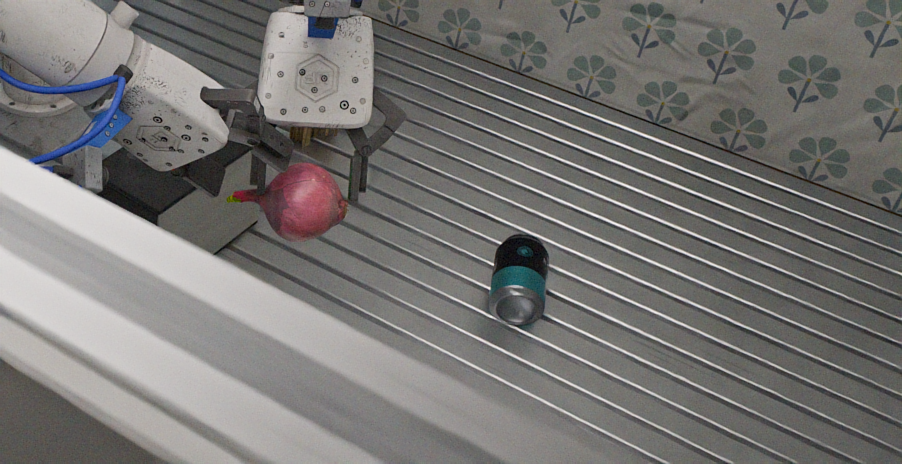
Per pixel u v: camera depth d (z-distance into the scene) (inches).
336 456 5.87
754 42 56.31
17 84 37.06
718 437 45.92
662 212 56.17
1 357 6.39
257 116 37.99
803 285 52.47
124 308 7.02
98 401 6.12
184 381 6.23
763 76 56.89
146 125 38.61
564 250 54.28
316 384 6.37
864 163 56.07
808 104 56.26
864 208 56.58
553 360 48.88
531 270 49.67
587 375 48.27
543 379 48.08
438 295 52.04
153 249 7.02
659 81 60.31
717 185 58.11
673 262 53.52
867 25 52.82
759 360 49.14
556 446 5.94
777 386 47.95
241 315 6.61
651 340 50.07
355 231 55.34
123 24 37.43
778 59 56.03
